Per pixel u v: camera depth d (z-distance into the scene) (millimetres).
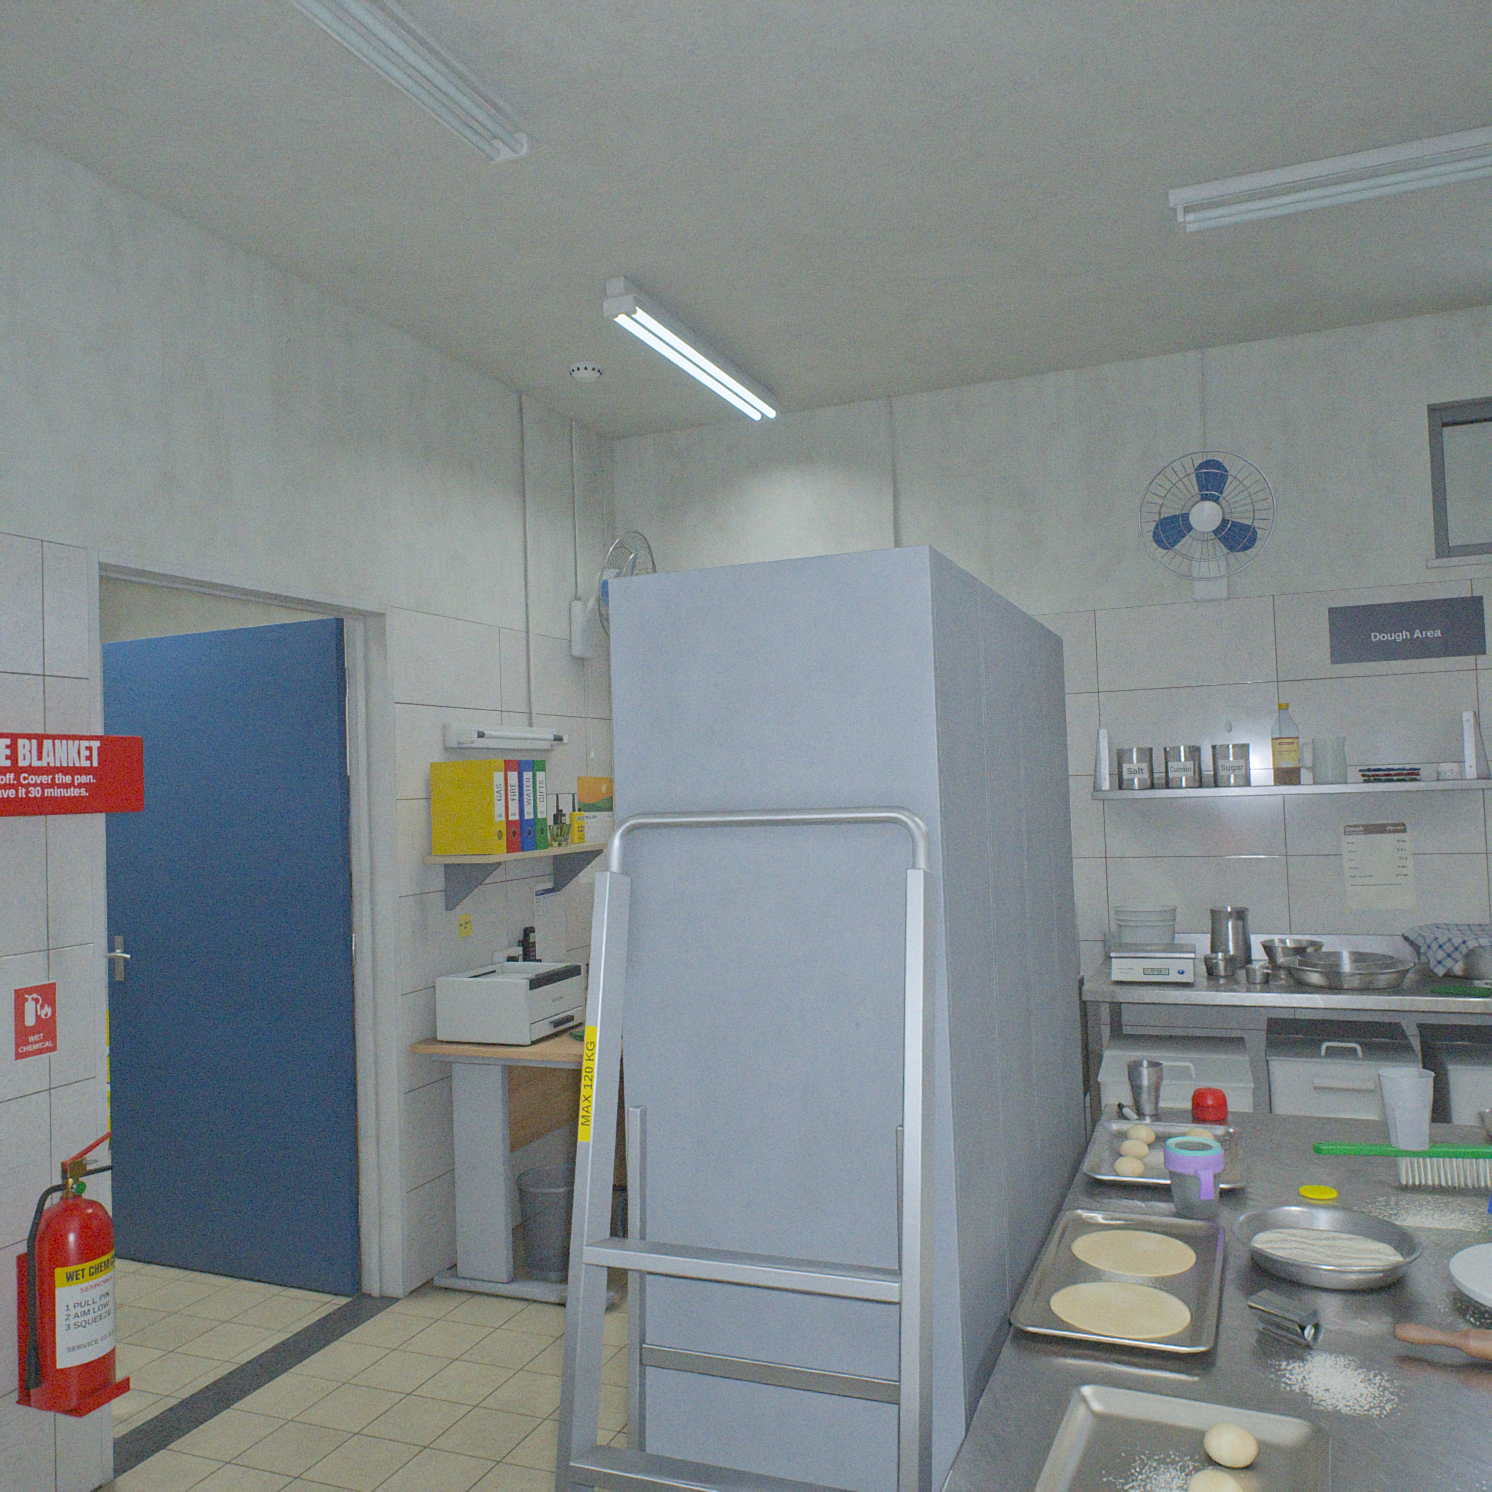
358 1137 3833
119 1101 4181
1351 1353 1454
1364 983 3610
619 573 4896
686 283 3675
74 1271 2545
